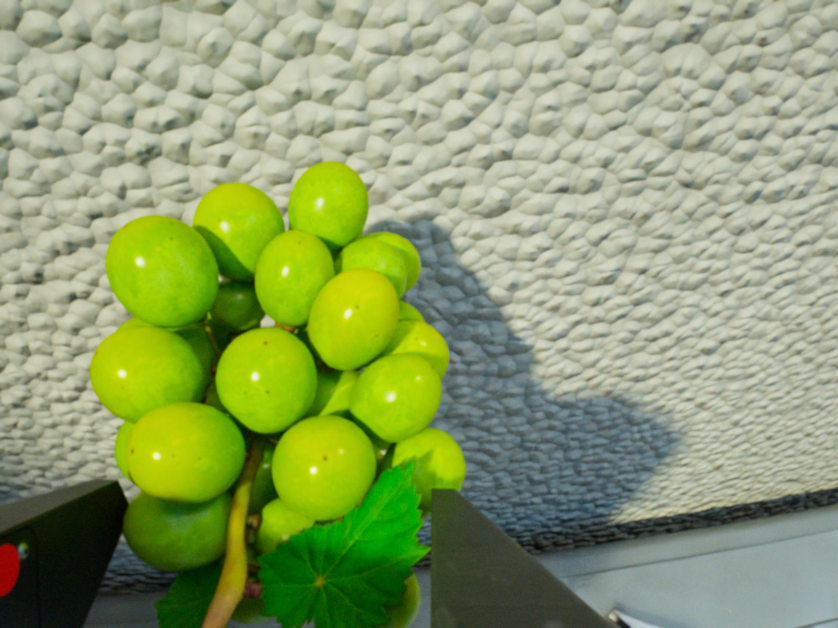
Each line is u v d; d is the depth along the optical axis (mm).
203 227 156
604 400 362
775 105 235
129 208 232
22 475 345
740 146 247
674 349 336
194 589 149
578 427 378
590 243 275
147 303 138
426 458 146
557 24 204
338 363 146
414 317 186
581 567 422
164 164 222
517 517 454
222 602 125
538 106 225
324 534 133
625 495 453
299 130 220
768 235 285
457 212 254
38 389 296
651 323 318
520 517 455
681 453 420
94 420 317
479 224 260
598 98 225
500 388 340
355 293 141
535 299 295
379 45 202
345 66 205
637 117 233
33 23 181
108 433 326
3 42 183
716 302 313
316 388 145
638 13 204
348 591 123
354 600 121
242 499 140
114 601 399
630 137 239
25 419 310
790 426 417
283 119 216
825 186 268
